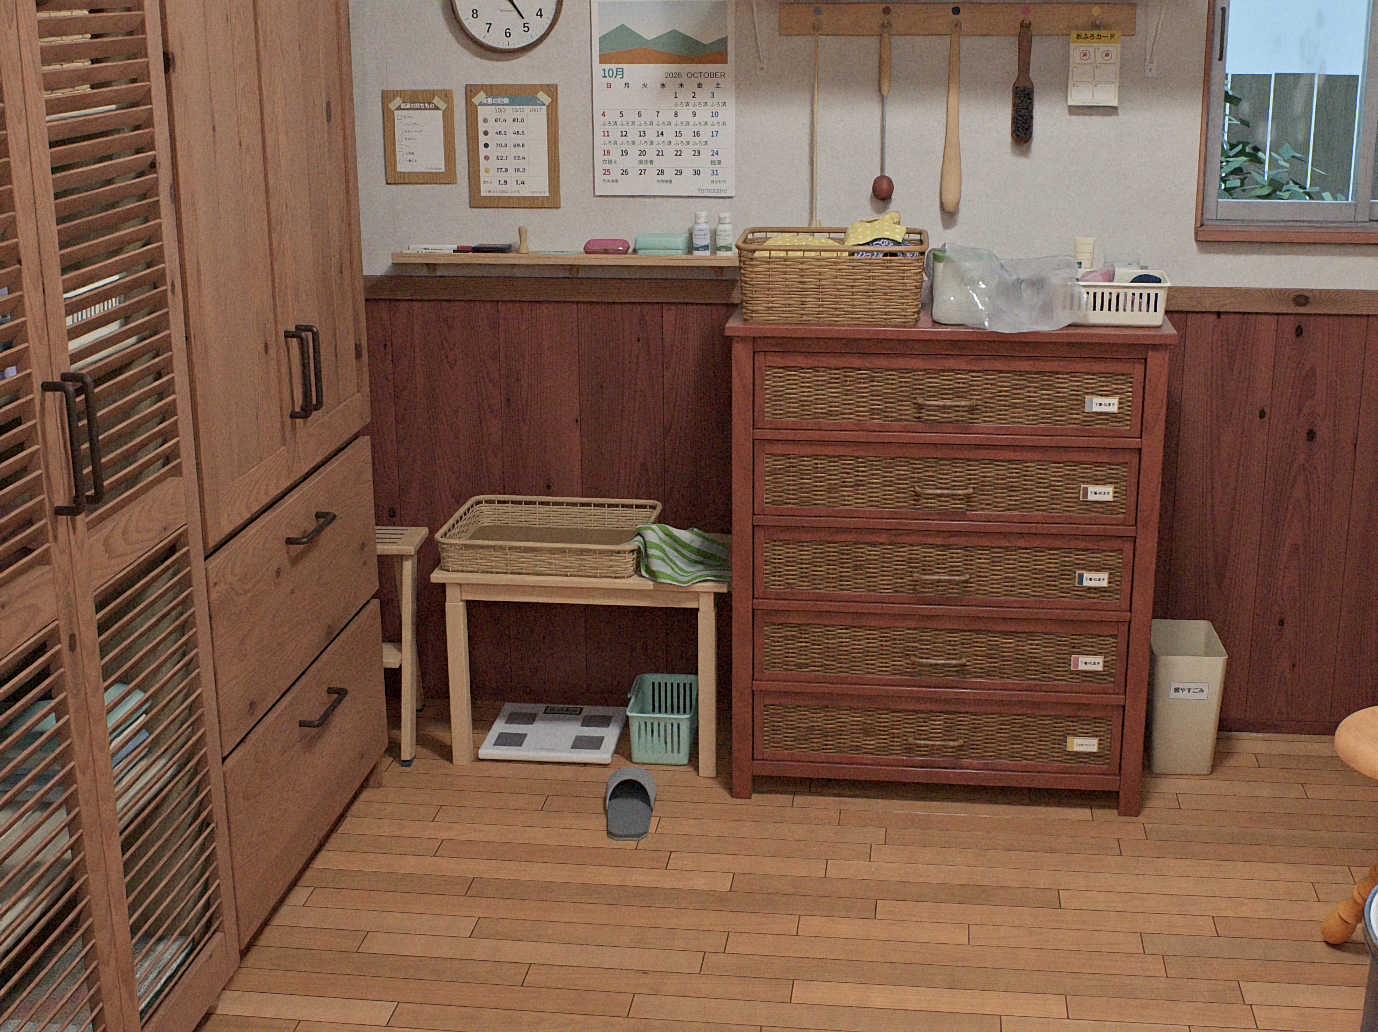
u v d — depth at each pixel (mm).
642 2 3837
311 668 3376
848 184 3897
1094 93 3747
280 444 3162
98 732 2472
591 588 3833
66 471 2358
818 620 3694
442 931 3286
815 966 3161
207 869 2920
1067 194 3844
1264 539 3987
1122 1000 3043
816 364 3548
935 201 3884
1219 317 3867
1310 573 3995
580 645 4264
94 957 2488
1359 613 4006
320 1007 3044
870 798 3804
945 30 3767
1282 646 4049
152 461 2646
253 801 3066
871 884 3444
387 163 4006
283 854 3219
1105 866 3503
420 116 3966
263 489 3070
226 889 2950
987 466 3565
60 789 2714
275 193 3078
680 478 4119
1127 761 3675
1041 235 3875
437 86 3951
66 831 2633
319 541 3366
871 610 3664
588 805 3783
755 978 3125
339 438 3459
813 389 3570
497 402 4125
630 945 3235
